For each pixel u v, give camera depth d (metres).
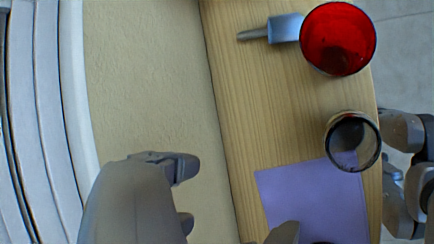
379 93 0.938
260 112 0.396
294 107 0.364
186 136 0.347
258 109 0.397
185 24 0.382
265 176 0.404
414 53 0.819
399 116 0.418
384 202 0.485
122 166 0.091
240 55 0.400
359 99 0.309
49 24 0.202
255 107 0.399
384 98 0.928
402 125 0.396
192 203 0.335
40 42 0.193
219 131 0.441
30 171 0.180
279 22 0.348
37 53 0.190
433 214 0.235
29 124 0.186
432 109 0.806
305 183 0.367
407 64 0.846
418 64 0.816
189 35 0.390
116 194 0.067
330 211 0.349
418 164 0.345
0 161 0.160
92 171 0.203
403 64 0.856
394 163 0.931
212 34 0.423
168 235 0.061
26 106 0.184
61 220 0.200
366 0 0.894
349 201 0.331
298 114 0.362
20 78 0.179
